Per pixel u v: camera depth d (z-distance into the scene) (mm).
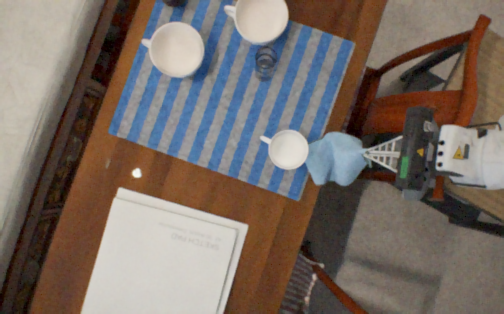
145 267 909
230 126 934
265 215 938
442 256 1480
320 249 1480
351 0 956
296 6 956
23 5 1073
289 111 936
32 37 1071
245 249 935
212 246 911
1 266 1112
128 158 942
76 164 1395
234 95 937
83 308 915
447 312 1473
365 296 1474
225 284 918
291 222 937
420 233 1483
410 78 1369
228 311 930
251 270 933
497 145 531
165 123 934
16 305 1294
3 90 1071
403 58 997
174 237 912
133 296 907
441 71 1505
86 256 933
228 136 933
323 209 1485
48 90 1083
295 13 955
